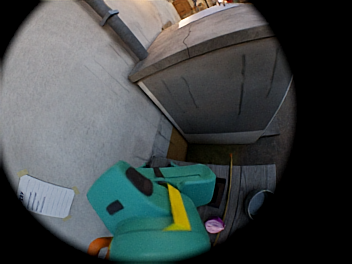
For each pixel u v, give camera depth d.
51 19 0.214
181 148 1.058
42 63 0.224
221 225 0.159
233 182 0.258
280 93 0.230
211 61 0.316
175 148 0.931
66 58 0.295
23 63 0.168
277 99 0.262
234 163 0.771
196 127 0.808
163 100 0.638
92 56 0.386
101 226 0.276
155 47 0.594
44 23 0.195
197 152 1.142
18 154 0.146
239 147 0.820
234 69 0.295
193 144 1.233
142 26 0.755
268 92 0.274
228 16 0.254
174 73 0.434
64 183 0.240
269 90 0.263
